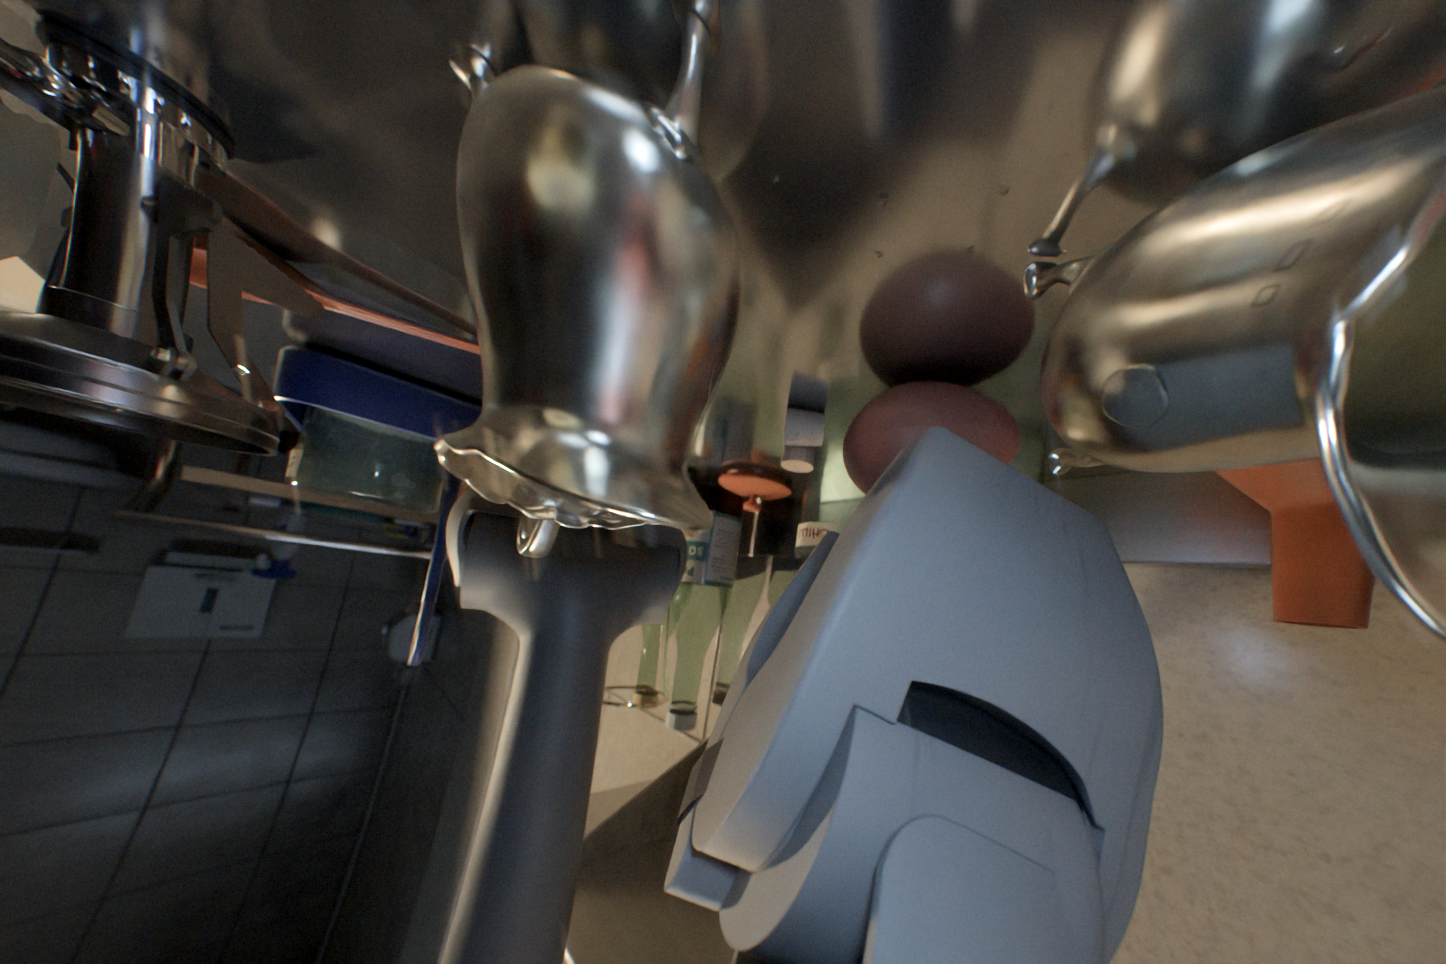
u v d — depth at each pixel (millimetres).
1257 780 248
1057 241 132
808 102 106
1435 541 70
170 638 1998
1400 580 67
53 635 1866
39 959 1929
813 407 248
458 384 293
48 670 1866
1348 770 232
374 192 155
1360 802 229
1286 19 92
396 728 2235
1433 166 67
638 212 91
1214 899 253
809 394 234
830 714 82
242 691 2112
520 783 209
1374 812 227
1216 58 96
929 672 88
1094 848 93
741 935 85
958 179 118
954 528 99
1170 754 269
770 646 145
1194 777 262
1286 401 79
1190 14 91
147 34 129
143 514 913
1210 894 254
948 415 183
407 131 132
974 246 135
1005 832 83
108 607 1919
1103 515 291
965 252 138
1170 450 104
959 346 180
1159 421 99
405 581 2422
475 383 287
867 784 77
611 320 92
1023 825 85
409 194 152
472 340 234
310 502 1173
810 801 84
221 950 2161
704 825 94
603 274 90
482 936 189
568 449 88
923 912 69
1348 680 234
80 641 1894
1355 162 77
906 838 75
